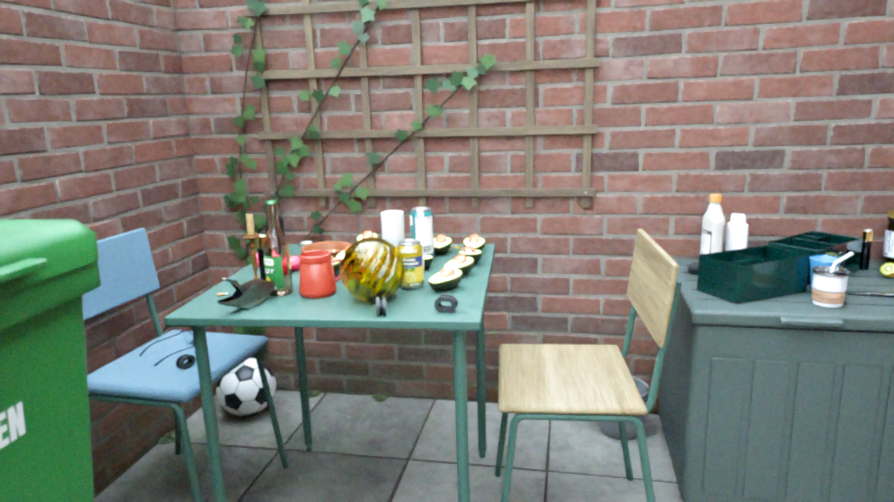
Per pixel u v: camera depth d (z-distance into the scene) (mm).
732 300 1730
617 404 1517
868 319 1608
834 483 1734
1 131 1654
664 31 2055
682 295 1832
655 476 1998
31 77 1740
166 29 2302
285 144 2391
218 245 2550
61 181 1841
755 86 2045
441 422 2356
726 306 1706
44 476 916
